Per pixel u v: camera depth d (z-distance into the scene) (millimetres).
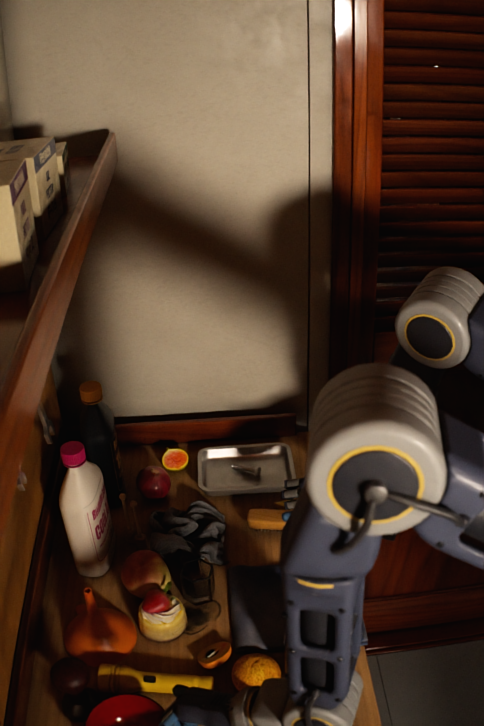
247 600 1142
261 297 1420
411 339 875
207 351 1475
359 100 1216
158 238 1339
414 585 2042
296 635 601
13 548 1034
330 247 1374
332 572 549
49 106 1188
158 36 1141
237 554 1248
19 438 525
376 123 1327
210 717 732
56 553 1252
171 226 1329
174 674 999
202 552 1214
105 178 1052
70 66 1154
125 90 1187
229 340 1465
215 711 733
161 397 1525
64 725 945
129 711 935
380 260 1488
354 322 1452
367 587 2027
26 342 575
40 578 1153
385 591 2044
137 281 1382
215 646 1057
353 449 481
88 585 1188
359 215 1332
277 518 1273
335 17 1134
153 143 1243
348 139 1253
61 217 936
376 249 1467
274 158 1274
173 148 1251
